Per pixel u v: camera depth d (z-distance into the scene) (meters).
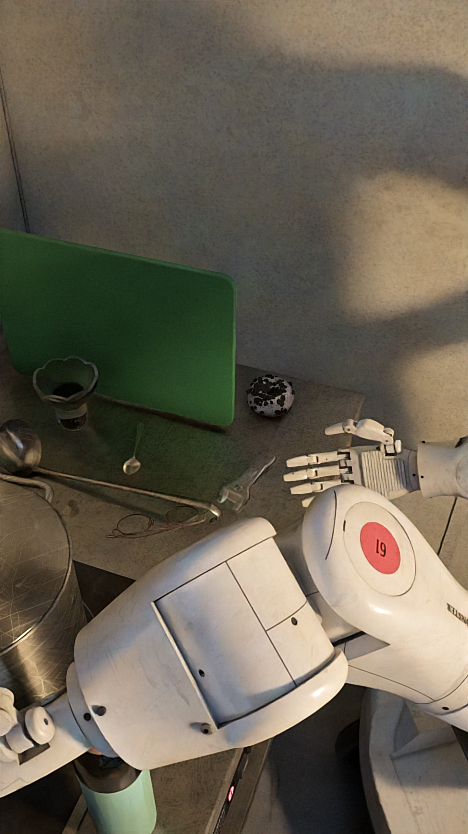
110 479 1.153
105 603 0.991
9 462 1.161
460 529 1.564
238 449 1.202
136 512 1.107
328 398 1.291
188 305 1.086
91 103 1.220
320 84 1.077
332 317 1.334
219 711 0.364
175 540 1.072
